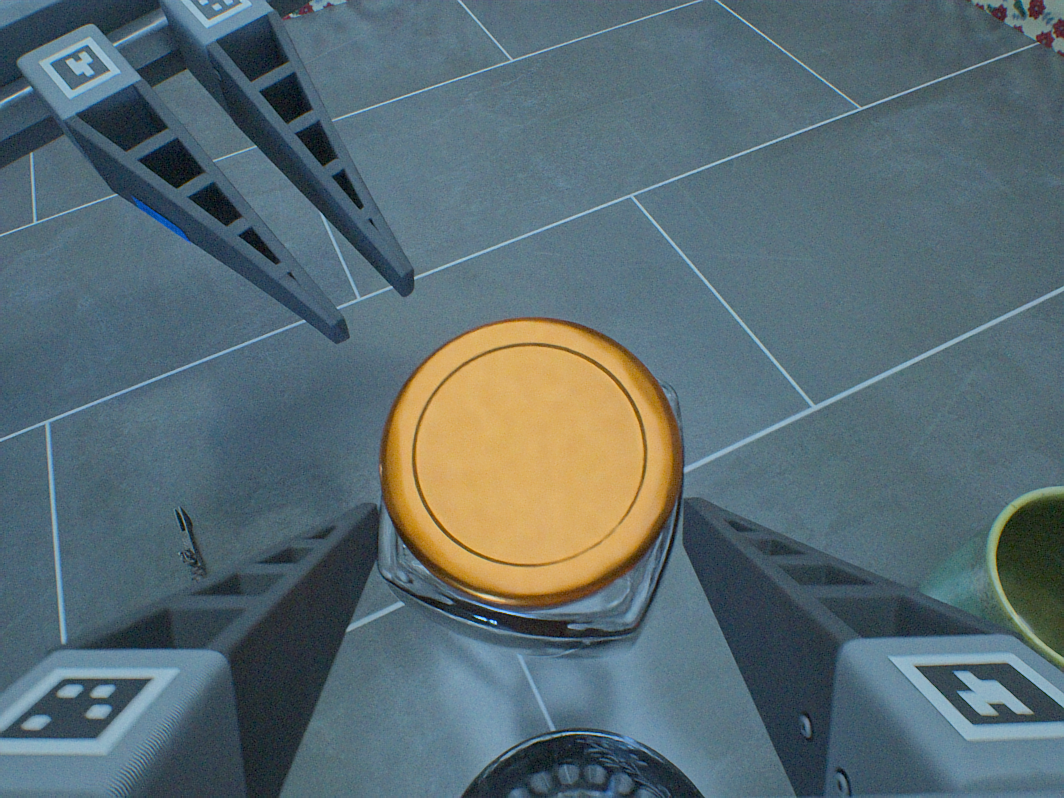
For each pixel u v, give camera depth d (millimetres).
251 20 174
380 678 347
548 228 519
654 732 324
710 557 132
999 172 518
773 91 593
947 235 485
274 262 169
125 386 465
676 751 319
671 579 364
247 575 106
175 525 404
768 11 666
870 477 388
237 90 172
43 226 567
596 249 503
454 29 689
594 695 335
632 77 620
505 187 548
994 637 76
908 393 416
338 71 662
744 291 470
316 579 109
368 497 405
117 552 397
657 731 324
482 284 492
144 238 548
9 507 419
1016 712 63
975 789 55
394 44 682
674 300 470
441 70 649
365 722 336
